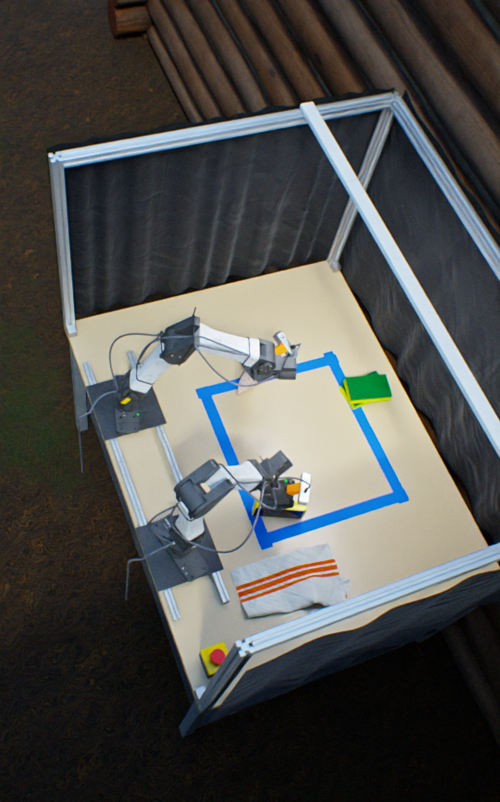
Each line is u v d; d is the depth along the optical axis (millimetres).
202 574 2256
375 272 2671
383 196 2476
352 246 2760
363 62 2457
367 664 2960
